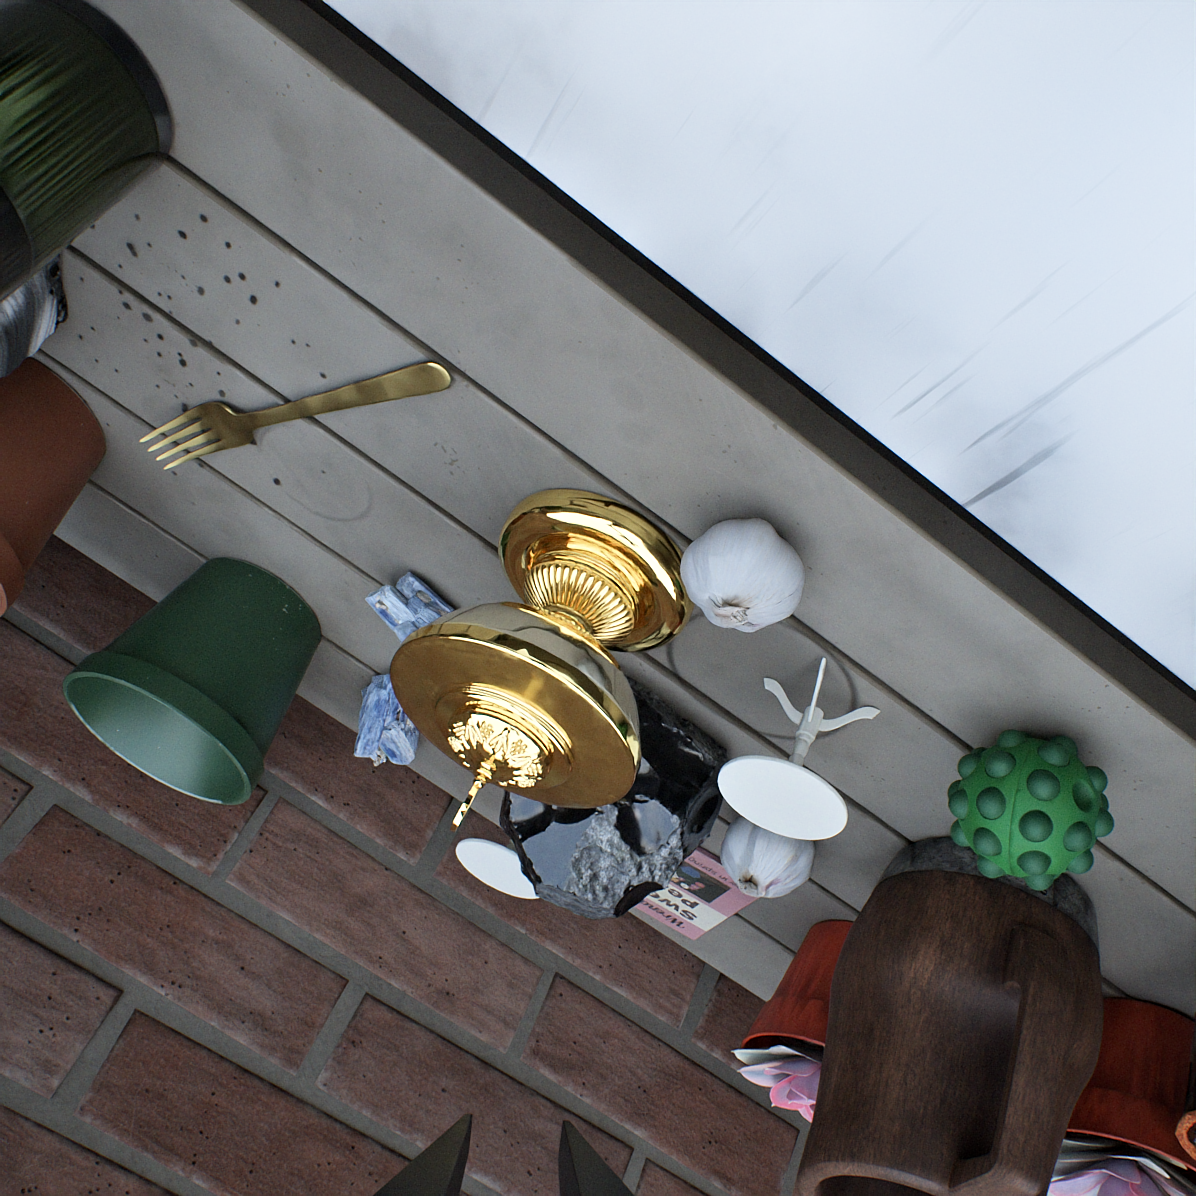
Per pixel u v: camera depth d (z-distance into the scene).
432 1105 0.757
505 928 0.829
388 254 0.474
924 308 0.355
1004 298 0.343
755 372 0.464
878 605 0.514
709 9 0.314
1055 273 0.331
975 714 0.543
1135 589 0.403
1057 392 0.359
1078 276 0.329
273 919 0.759
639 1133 0.816
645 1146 0.815
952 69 0.301
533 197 0.444
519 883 0.726
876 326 0.366
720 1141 0.839
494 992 0.807
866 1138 0.530
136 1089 0.686
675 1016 0.860
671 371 0.462
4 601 0.607
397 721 0.743
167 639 0.649
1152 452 0.361
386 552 0.633
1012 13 0.286
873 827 0.646
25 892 0.699
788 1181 0.854
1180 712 0.505
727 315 0.385
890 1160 0.519
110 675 0.626
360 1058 0.748
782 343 0.385
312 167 0.456
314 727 0.818
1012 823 0.497
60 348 0.611
